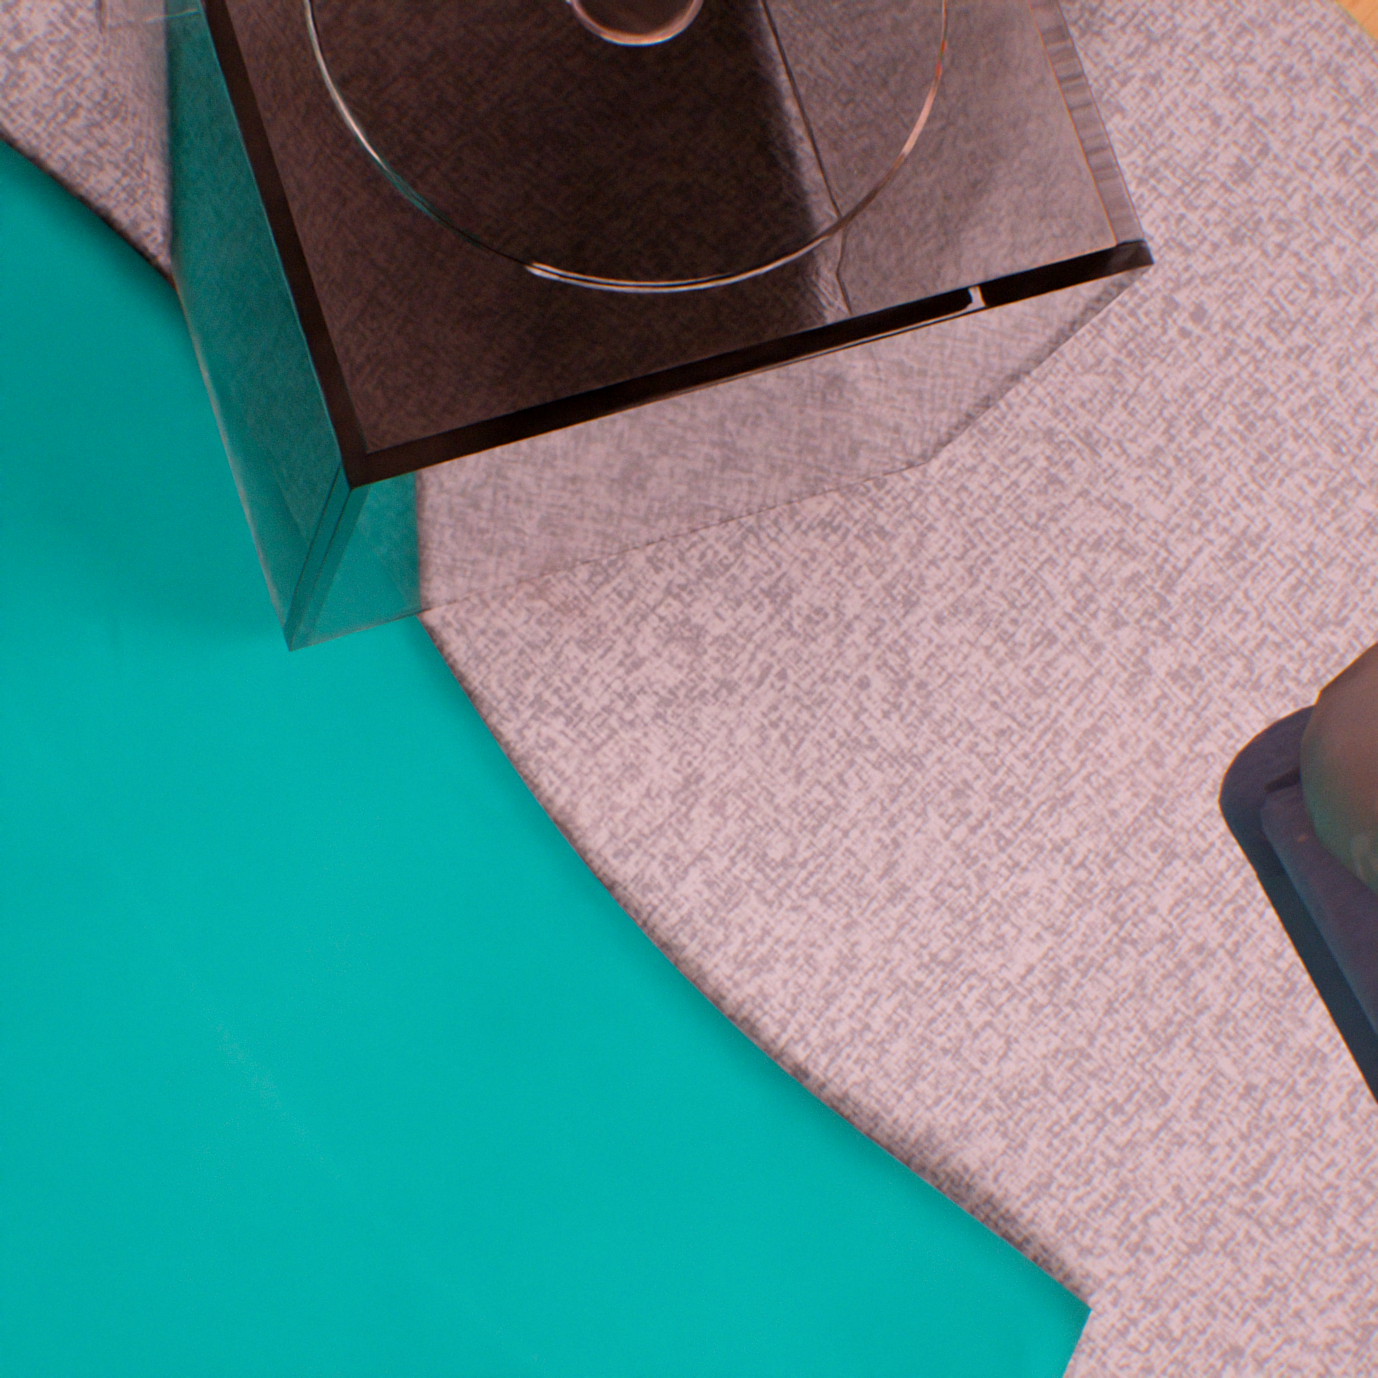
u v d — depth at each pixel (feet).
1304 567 1.157
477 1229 1.069
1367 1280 1.131
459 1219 1.069
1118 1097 1.121
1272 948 1.138
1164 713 1.140
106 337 1.081
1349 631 1.157
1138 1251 1.116
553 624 1.104
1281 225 1.170
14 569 1.065
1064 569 1.140
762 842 1.108
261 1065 1.065
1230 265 1.165
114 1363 1.045
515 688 1.099
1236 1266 1.122
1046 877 1.125
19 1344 1.039
